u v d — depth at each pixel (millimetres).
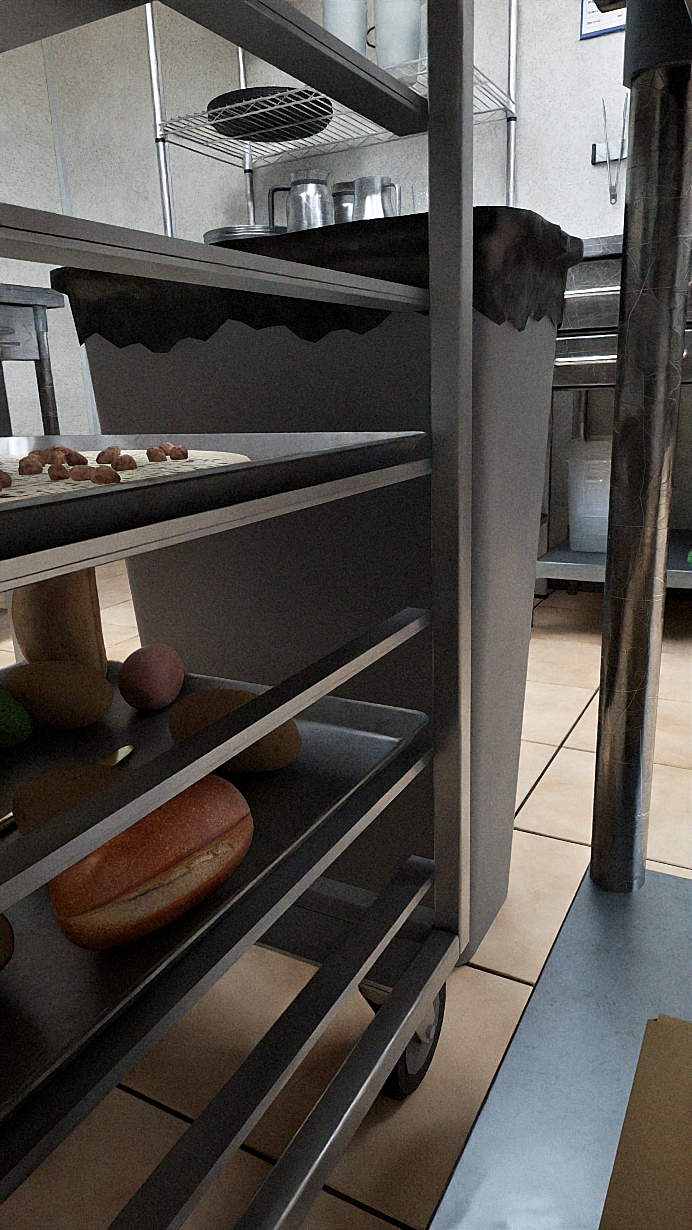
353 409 745
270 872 494
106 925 416
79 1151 711
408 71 1904
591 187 2203
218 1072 788
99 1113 748
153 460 577
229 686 775
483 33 2231
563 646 1995
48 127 2962
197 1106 751
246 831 482
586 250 1686
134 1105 755
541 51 2175
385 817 876
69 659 785
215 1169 438
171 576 917
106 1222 649
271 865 474
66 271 833
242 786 618
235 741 413
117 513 349
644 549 552
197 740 426
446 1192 400
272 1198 476
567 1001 520
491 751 855
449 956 678
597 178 2190
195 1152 451
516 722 929
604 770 609
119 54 2790
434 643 636
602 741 605
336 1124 522
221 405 814
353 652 556
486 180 2327
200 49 2642
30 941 451
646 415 528
